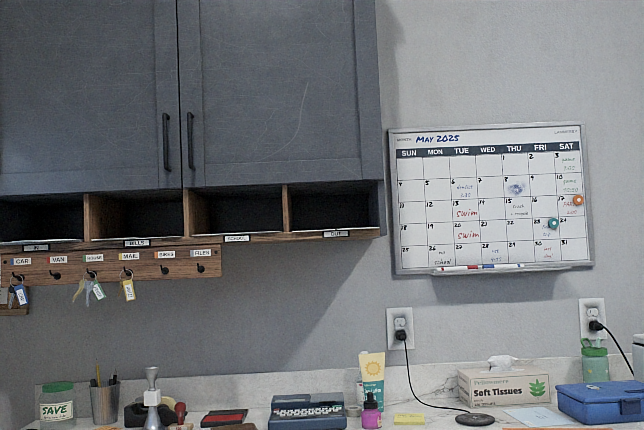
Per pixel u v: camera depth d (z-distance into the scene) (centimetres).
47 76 148.3
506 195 180.0
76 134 147.5
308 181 147.1
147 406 167.9
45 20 149.3
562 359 176.3
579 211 180.2
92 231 149.5
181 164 147.5
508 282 179.6
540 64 184.3
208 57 149.5
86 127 147.7
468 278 179.4
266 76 149.5
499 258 178.7
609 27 185.6
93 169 147.0
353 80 149.9
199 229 161.0
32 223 170.0
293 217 178.3
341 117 149.2
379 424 147.7
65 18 149.4
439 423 149.6
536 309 179.2
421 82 183.1
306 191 165.9
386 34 183.9
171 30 148.9
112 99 148.3
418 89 183.0
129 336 176.1
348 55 150.3
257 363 176.4
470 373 167.1
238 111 148.8
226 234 148.1
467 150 180.7
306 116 149.0
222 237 147.8
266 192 163.6
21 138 147.2
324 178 147.2
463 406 164.8
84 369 175.2
